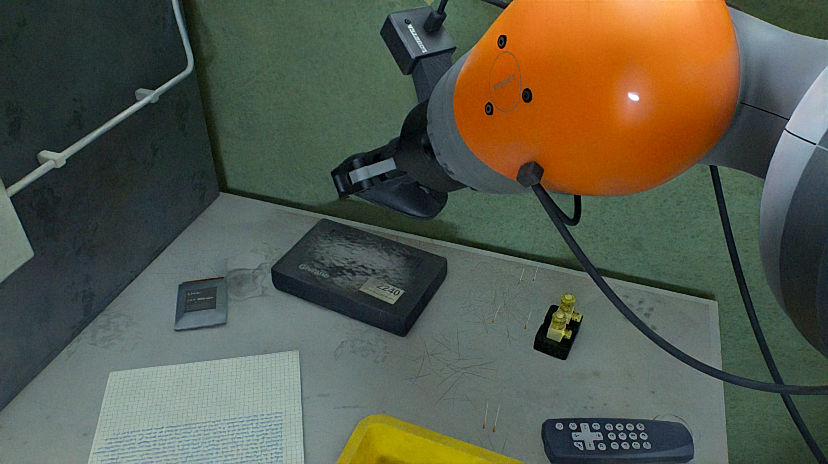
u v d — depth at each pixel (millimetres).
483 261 904
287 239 934
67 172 706
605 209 845
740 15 359
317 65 857
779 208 219
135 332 784
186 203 935
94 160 741
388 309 771
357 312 791
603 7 277
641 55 271
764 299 848
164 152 861
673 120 280
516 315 820
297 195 1007
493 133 354
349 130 903
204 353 760
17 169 643
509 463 591
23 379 709
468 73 373
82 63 694
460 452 601
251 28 857
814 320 209
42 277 704
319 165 958
